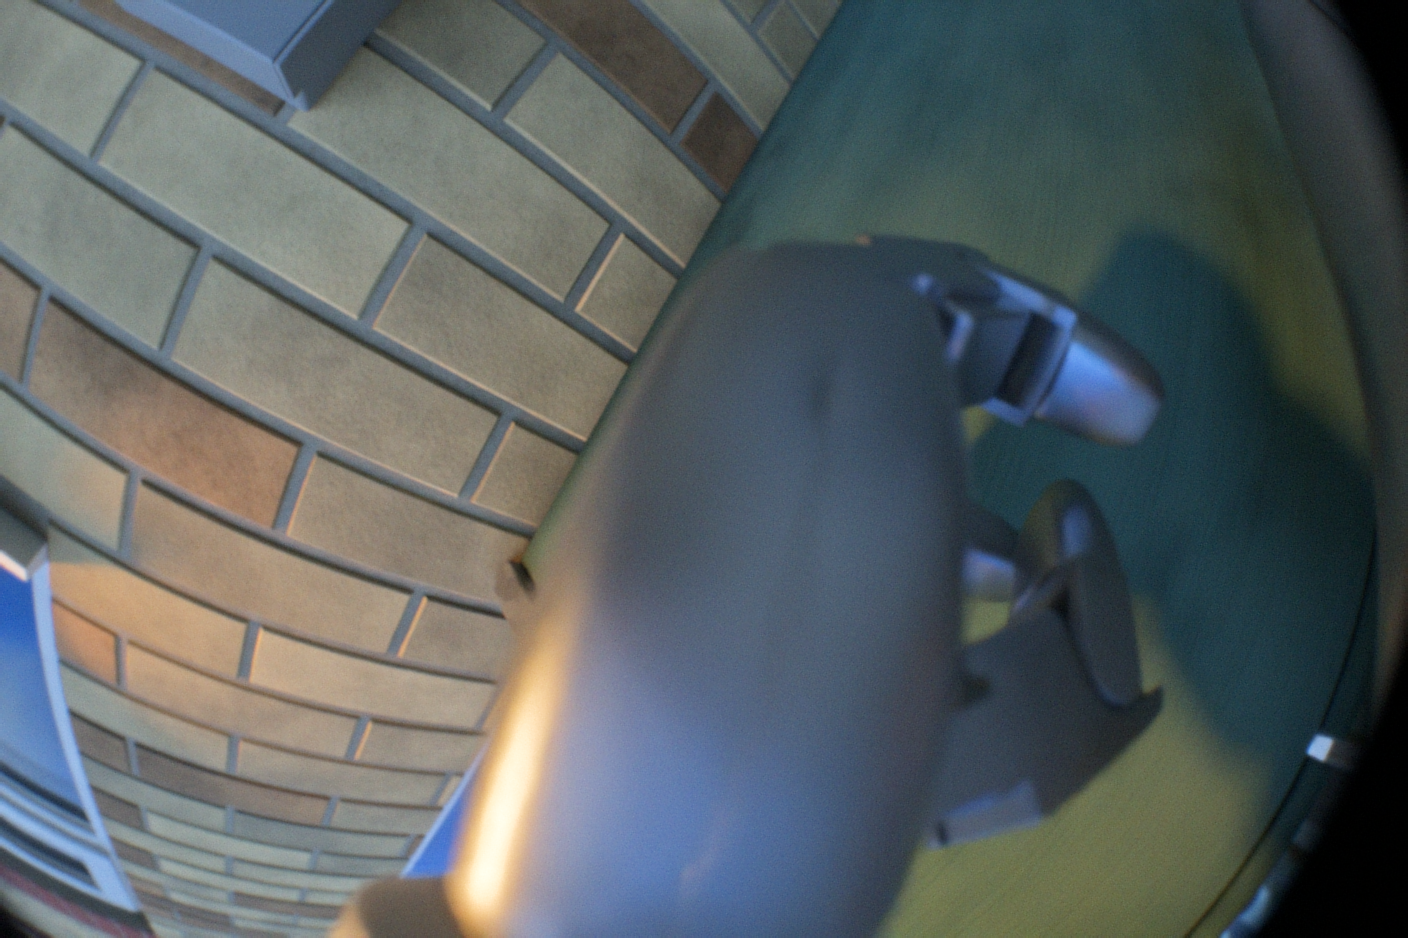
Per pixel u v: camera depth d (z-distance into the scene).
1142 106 0.102
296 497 0.245
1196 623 0.056
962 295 0.061
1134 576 0.081
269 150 0.182
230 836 0.234
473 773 0.443
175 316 0.178
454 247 0.261
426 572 0.303
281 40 0.109
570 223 0.292
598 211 0.302
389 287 0.247
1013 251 0.154
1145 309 0.100
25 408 0.114
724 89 0.321
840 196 0.248
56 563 0.136
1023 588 0.063
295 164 0.193
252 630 0.240
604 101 0.275
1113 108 0.117
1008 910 0.053
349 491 0.261
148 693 0.186
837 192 0.252
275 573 0.242
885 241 0.073
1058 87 0.146
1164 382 0.089
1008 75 0.174
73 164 0.105
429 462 0.285
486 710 0.368
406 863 0.369
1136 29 0.098
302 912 0.295
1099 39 0.122
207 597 0.217
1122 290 0.109
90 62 0.085
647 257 0.328
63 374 0.132
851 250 0.065
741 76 0.322
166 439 0.186
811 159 0.283
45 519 0.131
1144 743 0.053
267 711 0.251
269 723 0.253
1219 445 0.066
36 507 0.125
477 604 0.335
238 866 0.237
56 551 0.136
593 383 0.333
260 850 0.255
